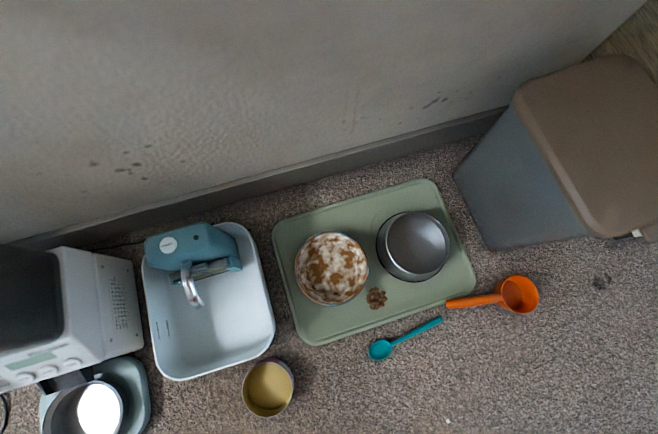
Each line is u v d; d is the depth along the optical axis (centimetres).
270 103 39.6
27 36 23.6
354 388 56.4
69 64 26.7
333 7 29.0
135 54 27.7
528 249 62.5
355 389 56.3
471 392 56.1
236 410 55.5
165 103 34.3
